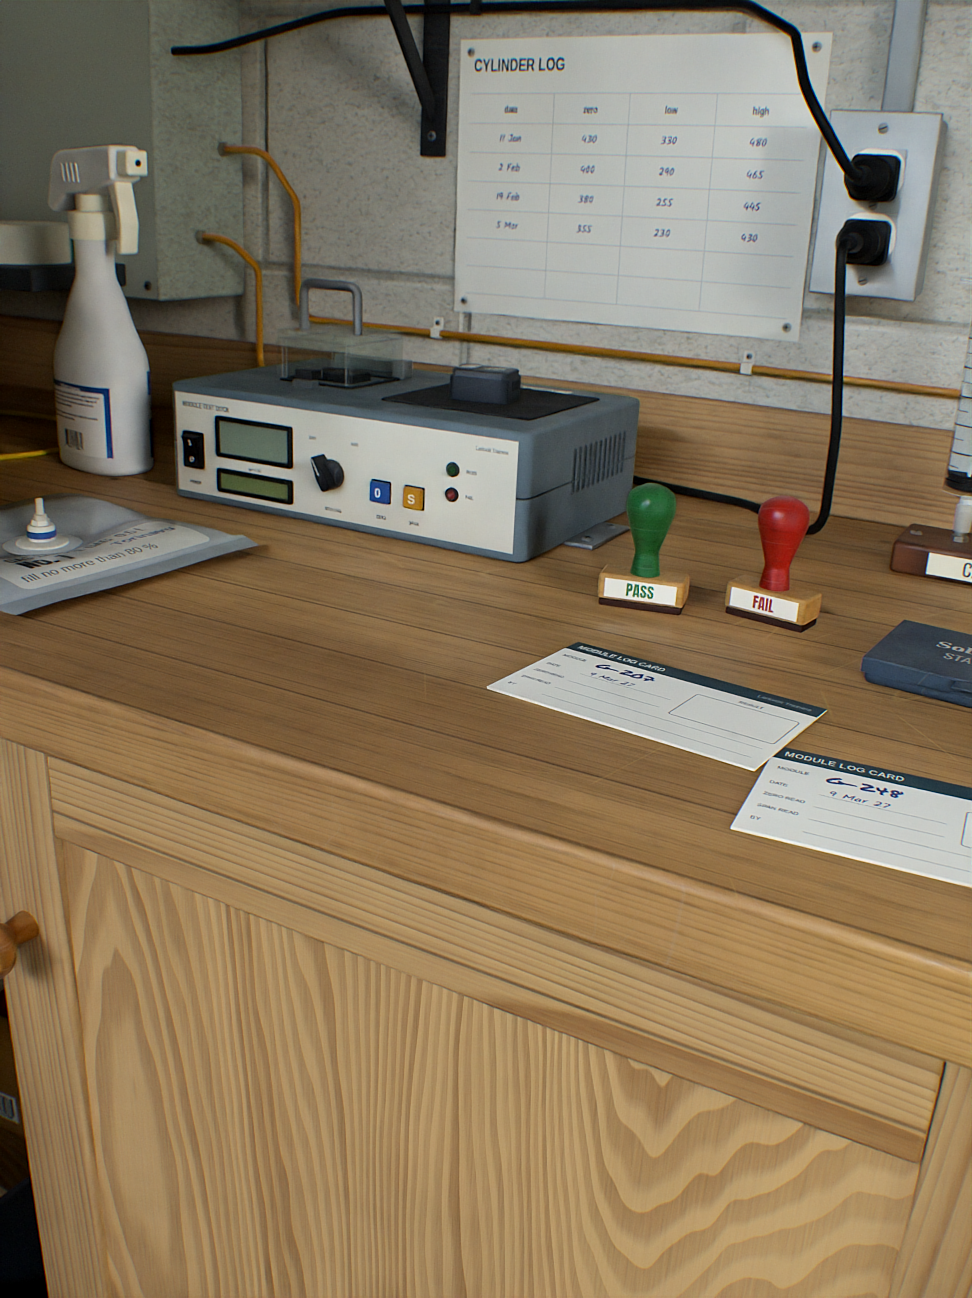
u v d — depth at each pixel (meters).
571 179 0.887
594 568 0.709
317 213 1.003
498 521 0.705
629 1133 0.460
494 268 0.938
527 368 0.953
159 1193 0.628
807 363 0.848
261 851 0.504
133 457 0.864
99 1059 0.617
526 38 0.871
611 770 0.461
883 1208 0.415
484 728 0.492
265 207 1.025
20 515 0.720
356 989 0.509
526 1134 0.486
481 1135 0.499
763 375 0.865
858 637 0.617
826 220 0.776
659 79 0.835
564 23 0.857
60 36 0.940
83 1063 0.623
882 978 0.364
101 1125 0.635
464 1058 0.490
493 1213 0.510
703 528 0.807
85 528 0.717
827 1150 0.419
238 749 0.468
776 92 0.801
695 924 0.390
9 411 1.069
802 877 0.394
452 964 0.471
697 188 0.845
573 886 0.409
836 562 0.746
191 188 0.973
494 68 0.890
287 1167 0.569
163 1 0.903
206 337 1.086
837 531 0.818
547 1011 0.455
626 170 0.866
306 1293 0.593
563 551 0.739
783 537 0.610
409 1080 0.510
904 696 0.545
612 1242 0.482
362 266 0.997
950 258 0.782
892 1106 0.396
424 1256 0.540
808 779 0.459
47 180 0.990
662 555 0.742
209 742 0.474
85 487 0.835
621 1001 0.437
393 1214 0.542
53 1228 0.685
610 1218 0.478
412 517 0.734
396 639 0.583
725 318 0.864
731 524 0.821
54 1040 0.623
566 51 0.860
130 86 0.921
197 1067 0.579
